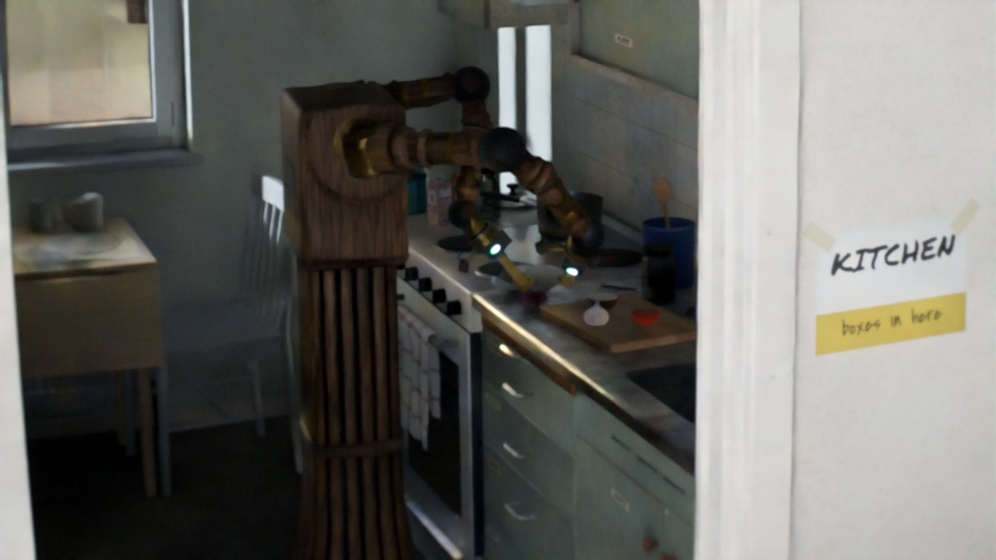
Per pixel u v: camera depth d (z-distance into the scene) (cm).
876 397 238.3
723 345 232.4
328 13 655.3
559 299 474.3
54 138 636.4
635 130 532.8
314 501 444.8
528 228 544.3
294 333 664.3
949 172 238.0
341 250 430.9
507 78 625.8
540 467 448.9
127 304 569.2
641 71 446.6
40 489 589.1
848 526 239.2
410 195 558.2
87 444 630.1
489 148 403.1
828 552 238.7
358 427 443.6
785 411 232.3
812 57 229.1
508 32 622.6
